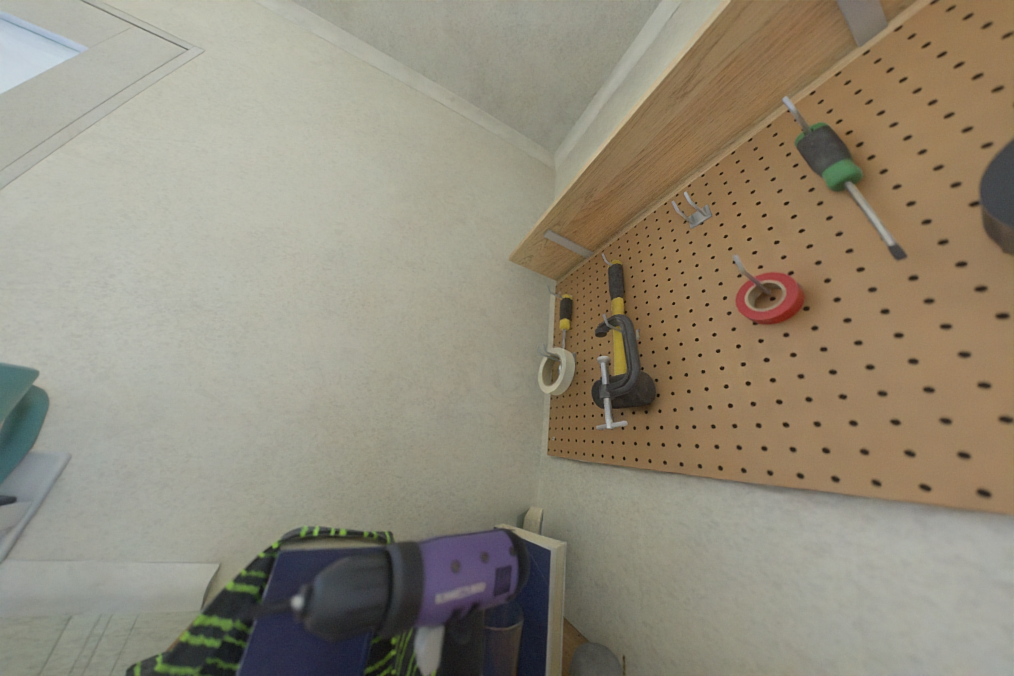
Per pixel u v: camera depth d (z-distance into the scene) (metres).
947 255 0.195
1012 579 0.147
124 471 0.351
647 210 0.552
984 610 0.152
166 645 0.313
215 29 0.651
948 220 0.198
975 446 0.163
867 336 0.226
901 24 0.250
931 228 0.205
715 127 0.391
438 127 0.926
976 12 0.205
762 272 0.322
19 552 0.285
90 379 0.363
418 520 0.508
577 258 0.728
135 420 0.373
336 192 0.661
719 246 0.384
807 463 0.238
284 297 0.530
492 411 0.660
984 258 0.178
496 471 0.613
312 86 0.736
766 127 0.360
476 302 0.747
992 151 0.185
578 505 0.515
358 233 0.653
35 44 0.599
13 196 0.380
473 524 0.551
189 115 0.552
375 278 0.636
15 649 0.259
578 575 0.461
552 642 0.292
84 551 0.310
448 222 0.798
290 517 0.422
